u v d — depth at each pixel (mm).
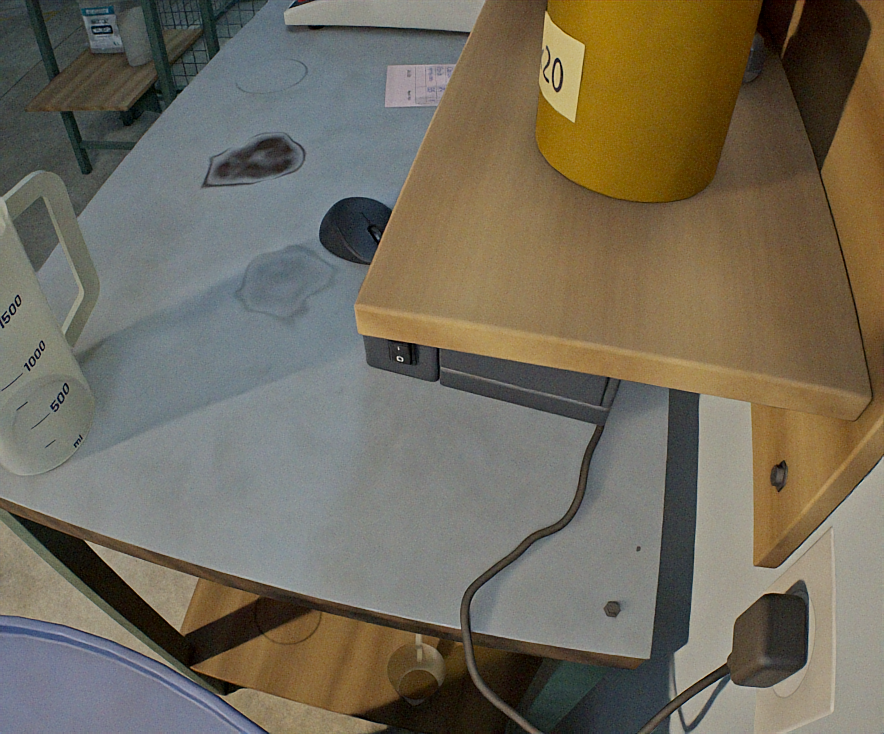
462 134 307
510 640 445
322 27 938
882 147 231
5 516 576
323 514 490
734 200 284
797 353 233
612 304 246
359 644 1048
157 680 380
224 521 484
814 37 314
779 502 301
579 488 496
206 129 779
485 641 457
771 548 301
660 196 275
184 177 722
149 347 579
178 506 490
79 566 689
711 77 231
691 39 217
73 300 613
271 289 619
